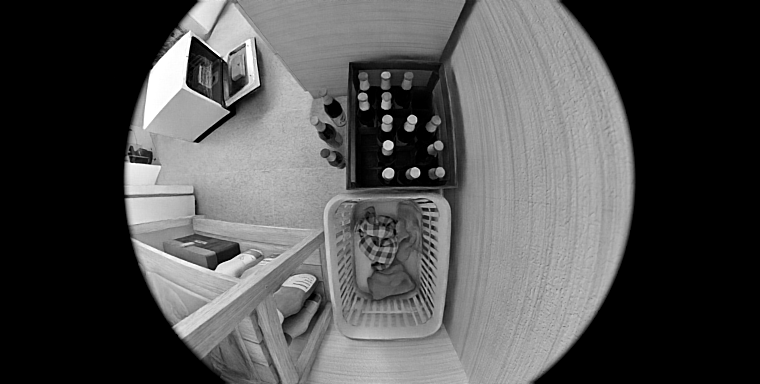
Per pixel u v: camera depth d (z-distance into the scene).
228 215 0.720
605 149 0.094
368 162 0.706
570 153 0.139
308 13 0.285
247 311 0.182
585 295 0.098
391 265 0.699
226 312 0.145
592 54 0.084
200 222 0.621
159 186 0.481
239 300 0.174
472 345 0.301
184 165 0.737
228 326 0.139
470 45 0.330
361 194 0.465
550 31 0.123
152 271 0.215
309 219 0.714
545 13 0.118
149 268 0.216
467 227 0.431
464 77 0.395
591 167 0.112
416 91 0.613
